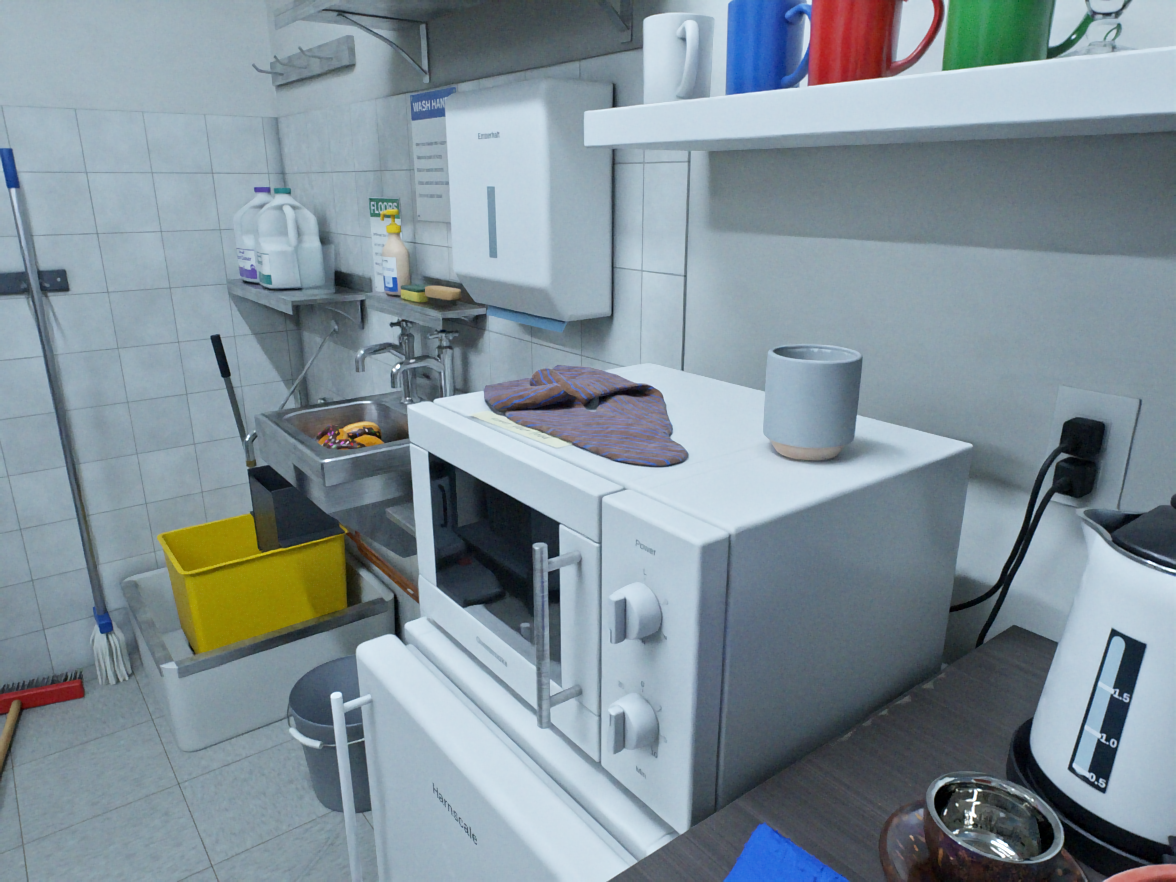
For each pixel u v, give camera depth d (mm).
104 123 2095
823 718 711
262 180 2355
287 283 2098
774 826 588
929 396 891
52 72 2011
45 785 1914
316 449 1512
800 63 802
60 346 2154
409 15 1523
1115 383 743
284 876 1662
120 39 2078
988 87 587
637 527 609
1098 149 719
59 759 2001
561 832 668
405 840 922
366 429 1774
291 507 2205
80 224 2116
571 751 757
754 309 1066
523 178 1187
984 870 495
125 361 2254
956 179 824
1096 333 748
